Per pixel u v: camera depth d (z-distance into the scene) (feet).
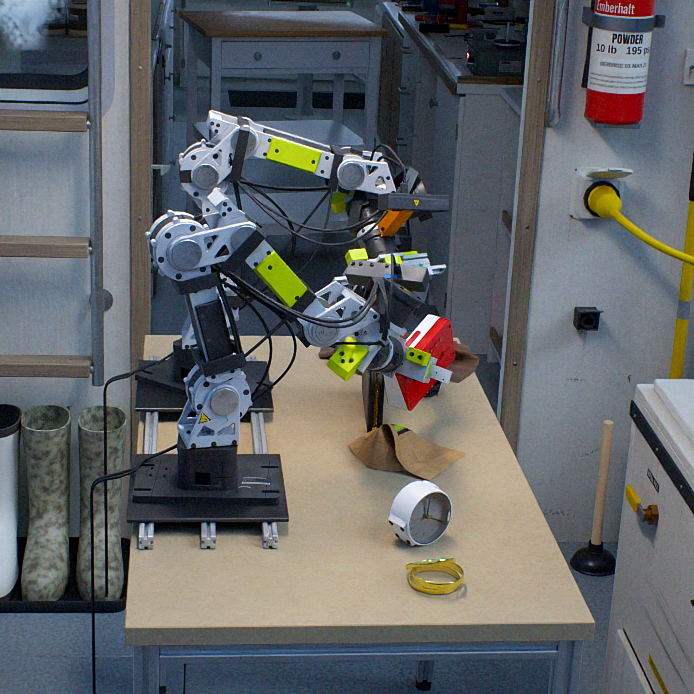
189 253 7.106
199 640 6.593
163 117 20.043
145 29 11.347
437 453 8.315
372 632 6.661
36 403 12.301
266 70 19.231
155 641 6.575
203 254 7.138
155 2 20.616
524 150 11.874
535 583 7.054
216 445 7.479
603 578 12.509
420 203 8.336
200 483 7.565
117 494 12.006
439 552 7.297
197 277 7.178
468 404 9.049
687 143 12.004
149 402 8.635
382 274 7.812
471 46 16.685
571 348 12.501
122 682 10.783
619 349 12.537
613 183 11.922
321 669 11.052
